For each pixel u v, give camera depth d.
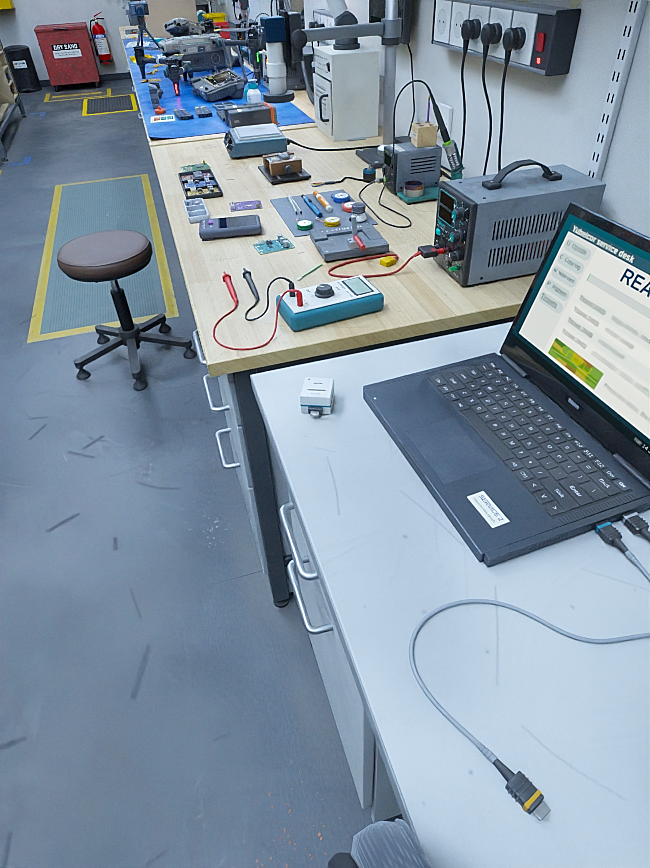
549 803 0.437
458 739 0.474
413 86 1.688
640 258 0.663
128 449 1.914
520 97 1.256
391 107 1.610
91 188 4.012
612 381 0.698
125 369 2.278
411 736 0.477
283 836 1.071
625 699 0.493
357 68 1.762
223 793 1.129
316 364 0.899
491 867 0.408
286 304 0.981
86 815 1.109
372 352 0.919
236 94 2.423
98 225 3.469
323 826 1.081
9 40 6.768
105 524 1.668
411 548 0.623
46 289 2.837
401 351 0.918
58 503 1.739
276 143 1.755
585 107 1.081
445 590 0.582
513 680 0.509
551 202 1.009
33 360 2.354
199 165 1.714
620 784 0.445
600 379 0.714
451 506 0.643
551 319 0.783
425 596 0.577
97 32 6.829
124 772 1.164
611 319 0.699
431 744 0.472
